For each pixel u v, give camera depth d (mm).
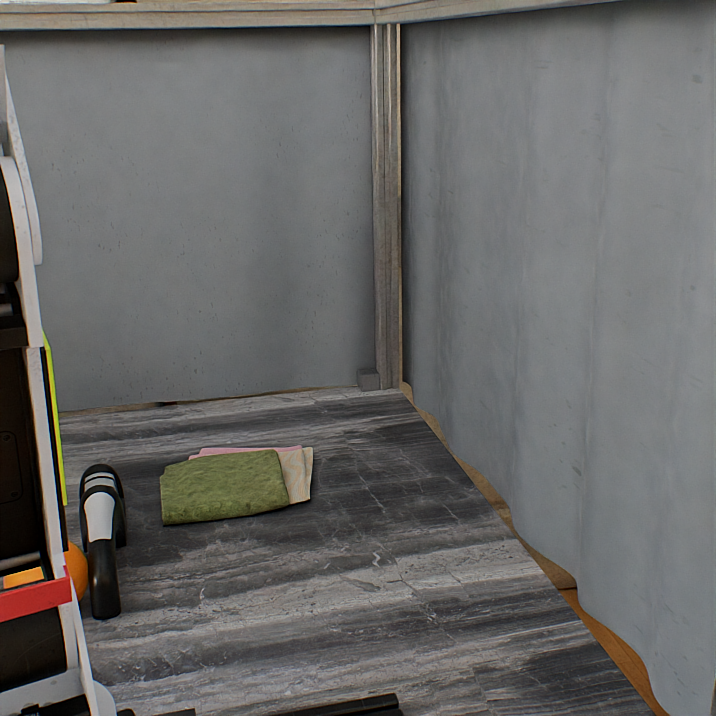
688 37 609
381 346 1347
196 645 796
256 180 1266
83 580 831
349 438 1206
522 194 886
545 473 894
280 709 718
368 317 1372
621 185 698
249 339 1339
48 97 1179
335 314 1356
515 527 969
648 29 649
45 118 1186
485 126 971
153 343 1319
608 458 765
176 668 768
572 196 791
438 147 1133
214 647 793
